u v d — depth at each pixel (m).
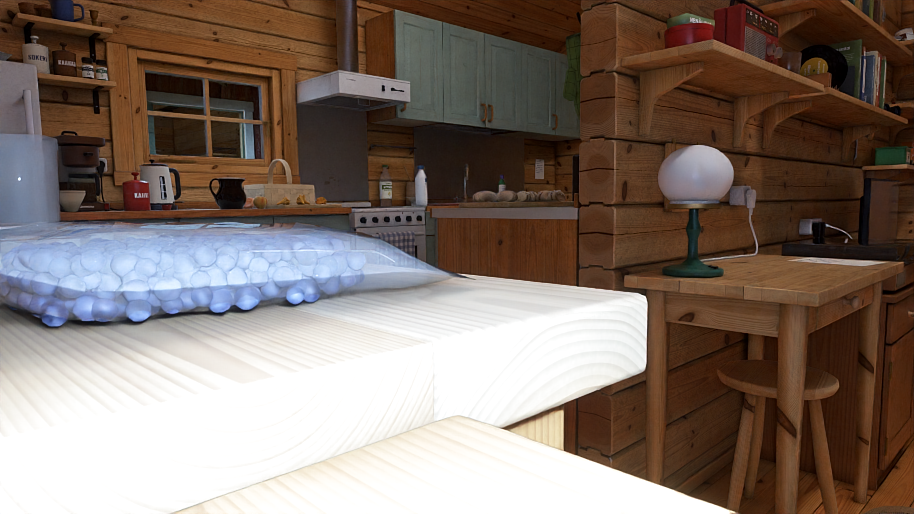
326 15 3.696
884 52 2.616
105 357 0.153
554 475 0.128
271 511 0.115
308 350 0.158
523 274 1.738
